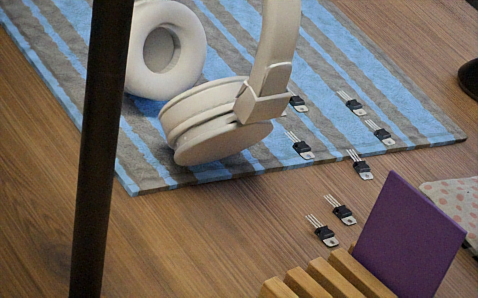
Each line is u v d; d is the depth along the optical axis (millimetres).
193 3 981
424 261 690
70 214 721
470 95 1011
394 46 1045
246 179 811
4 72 819
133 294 682
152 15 803
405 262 700
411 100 967
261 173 821
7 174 731
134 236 724
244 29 973
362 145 887
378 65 998
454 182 873
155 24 806
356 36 1027
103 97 411
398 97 964
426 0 1146
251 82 723
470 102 1007
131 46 795
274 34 705
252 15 997
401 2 1124
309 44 988
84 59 858
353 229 804
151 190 762
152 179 770
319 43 995
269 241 764
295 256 760
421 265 692
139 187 758
